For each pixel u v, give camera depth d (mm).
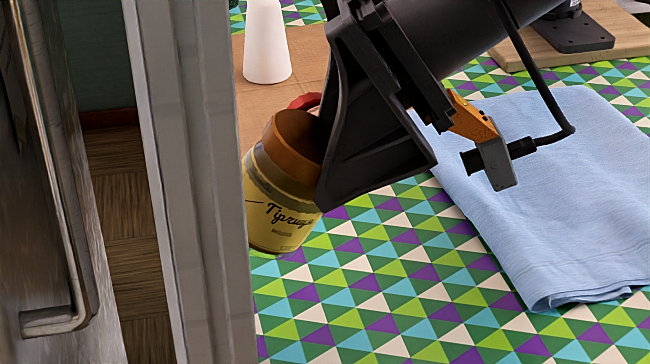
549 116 864
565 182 763
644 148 807
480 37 498
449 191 762
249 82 958
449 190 762
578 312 649
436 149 816
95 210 1102
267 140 534
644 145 810
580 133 846
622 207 727
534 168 790
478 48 504
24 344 556
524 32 1030
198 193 446
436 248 716
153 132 412
